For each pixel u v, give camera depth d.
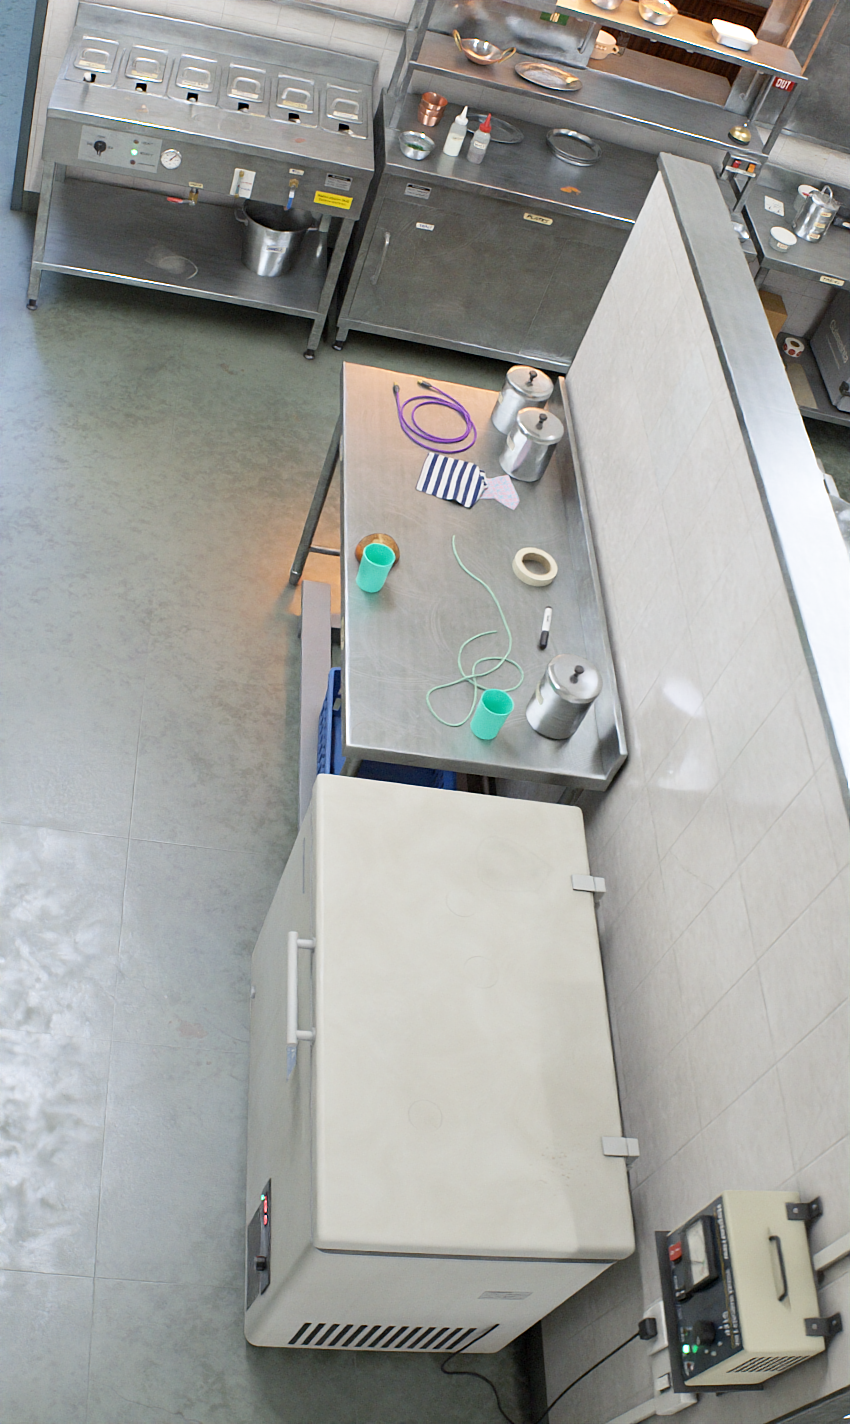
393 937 2.844
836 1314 2.052
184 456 4.788
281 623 4.445
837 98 5.119
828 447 5.943
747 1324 2.036
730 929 2.615
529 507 3.776
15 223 5.347
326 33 4.898
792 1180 2.259
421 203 4.857
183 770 4.002
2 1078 3.304
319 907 2.842
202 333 5.226
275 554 4.622
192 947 3.670
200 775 4.009
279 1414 3.002
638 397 3.456
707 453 3.012
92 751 3.954
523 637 3.468
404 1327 2.919
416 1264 2.557
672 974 2.827
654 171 5.227
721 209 3.377
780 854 2.474
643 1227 2.768
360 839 2.968
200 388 5.028
